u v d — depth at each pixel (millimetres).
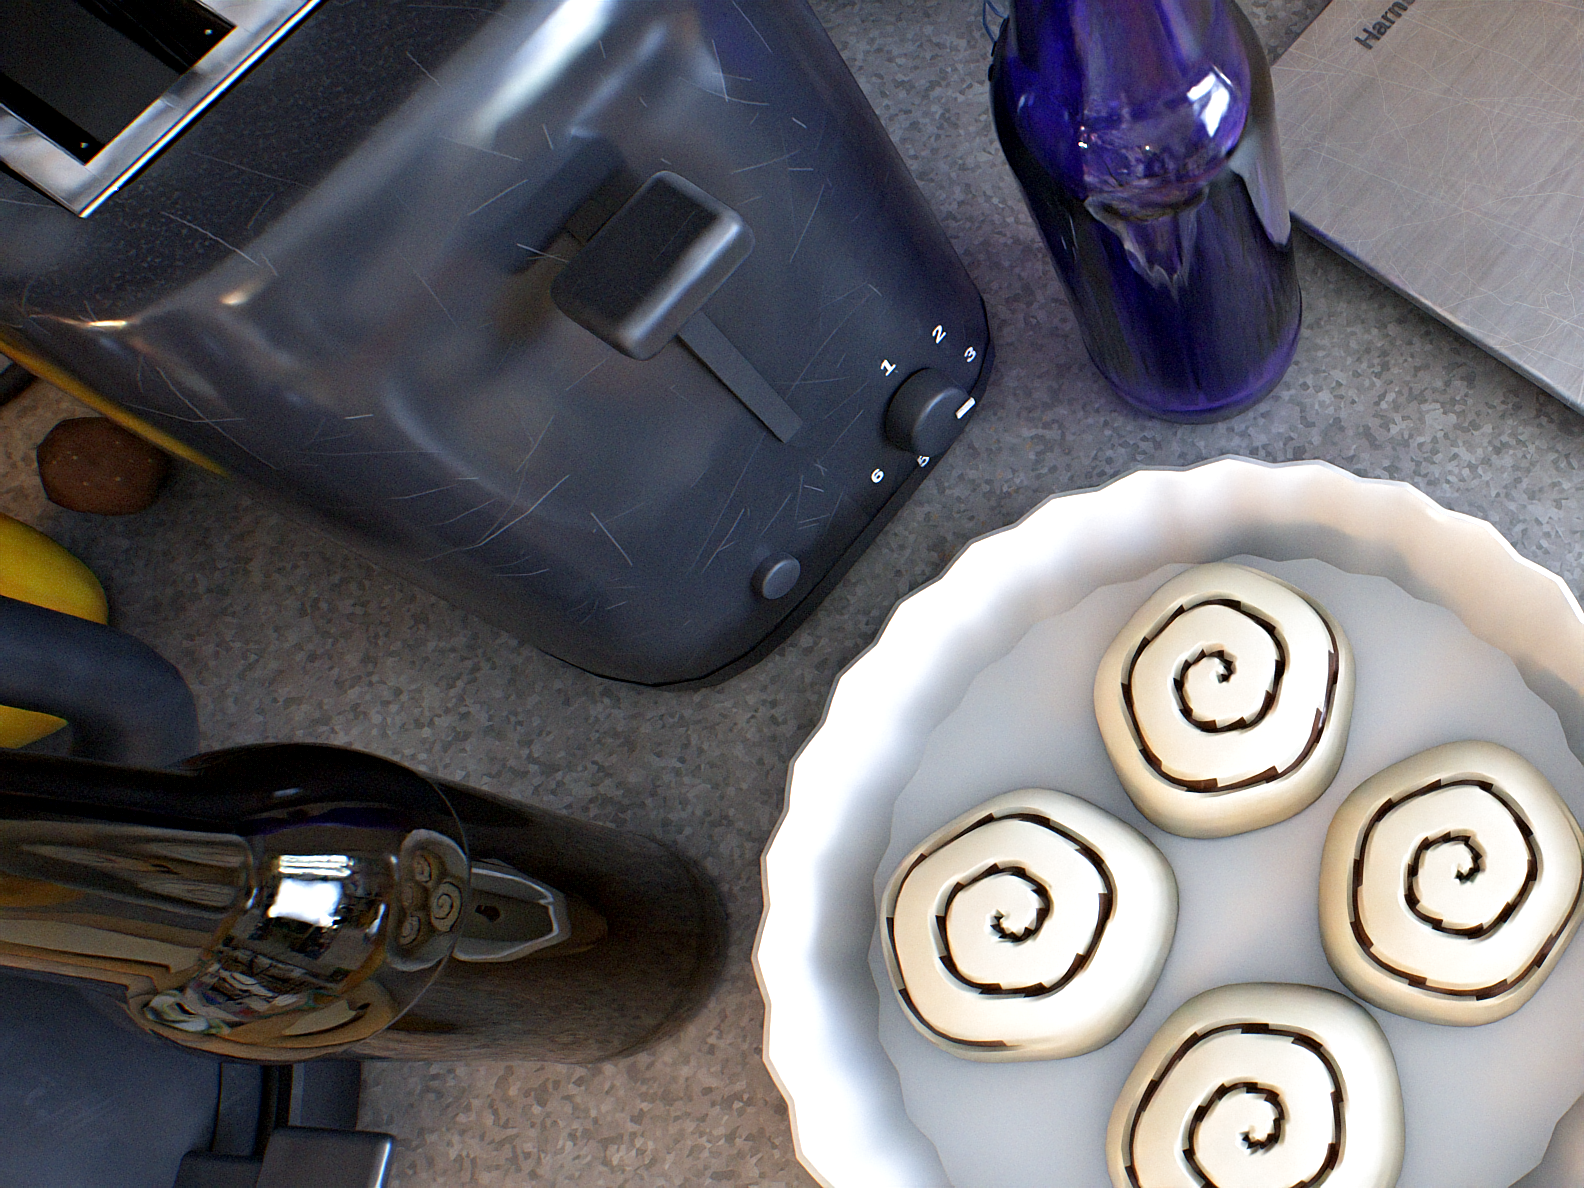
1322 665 364
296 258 225
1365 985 348
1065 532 376
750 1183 359
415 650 401
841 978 356
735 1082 366
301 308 229
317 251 227
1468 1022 353
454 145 235
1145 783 358
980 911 341
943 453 408
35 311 219
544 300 261
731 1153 361
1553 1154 349
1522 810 351
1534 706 387
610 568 318
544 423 276
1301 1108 328
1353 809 356
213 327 224
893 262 343
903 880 354
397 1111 364
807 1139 323
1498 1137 355
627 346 248
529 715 395
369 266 233
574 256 261
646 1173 360
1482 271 413
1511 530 409
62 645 291
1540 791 356
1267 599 367
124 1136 310
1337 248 417
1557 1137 351
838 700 353
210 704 396
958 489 414
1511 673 390
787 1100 326
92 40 317
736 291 300
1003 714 388
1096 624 395
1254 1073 330
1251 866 375
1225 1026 340
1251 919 371
